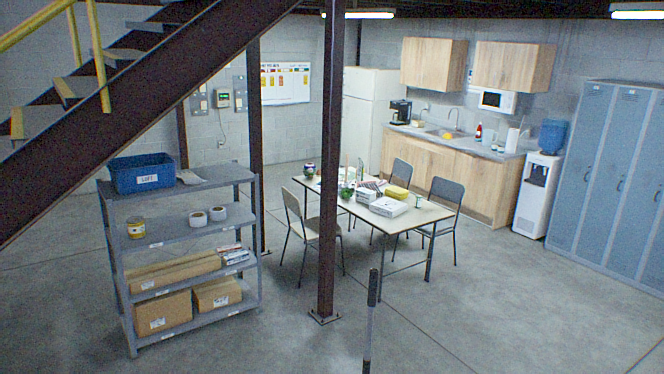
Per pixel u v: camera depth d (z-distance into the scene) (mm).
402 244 4711
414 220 3527
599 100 4018
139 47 3106
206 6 3281
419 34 6279
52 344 3072
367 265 4263
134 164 2902
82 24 5123
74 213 5150
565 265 4409
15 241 4457
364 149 6632
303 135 7427
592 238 4294
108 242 3037
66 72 5181
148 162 2951
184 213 3260
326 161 2982
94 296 3622
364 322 3431
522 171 5102
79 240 4527
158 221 3113
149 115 2357
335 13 2632
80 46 5180
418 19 6250
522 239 4936
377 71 6190
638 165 3847
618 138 3942
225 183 2962
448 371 2967
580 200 4326
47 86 5116
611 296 3908
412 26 6363
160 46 2239
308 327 3349
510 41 5134
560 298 3848
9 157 2014
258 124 3930
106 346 3073
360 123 6600
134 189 2695
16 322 3278
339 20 2663
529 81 4650
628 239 4023
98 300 3572
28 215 2174
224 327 3312
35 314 3375
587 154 4192
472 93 5705
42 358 2942
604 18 4269
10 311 3398
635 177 3884
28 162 2103
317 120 7496
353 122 6742
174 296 3075
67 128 2153
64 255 4230
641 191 3864
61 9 1965
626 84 3857
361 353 3101
